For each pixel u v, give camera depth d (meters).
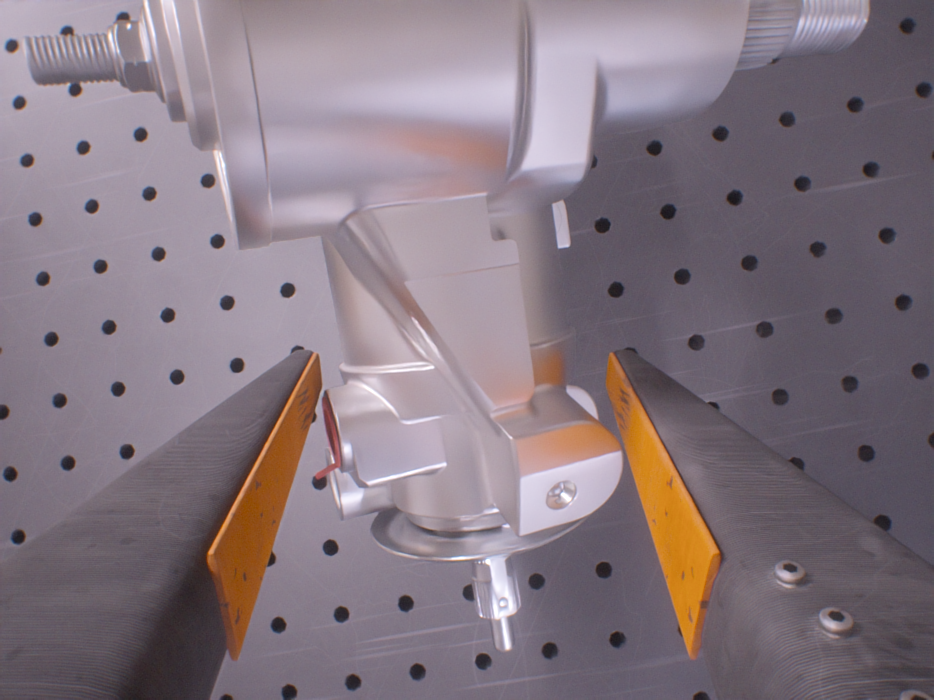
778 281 0.254
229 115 0.093
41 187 0.284
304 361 0.142
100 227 0.280
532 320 0.139
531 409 0.132
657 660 0.249
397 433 0.140
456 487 0.144
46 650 0.070
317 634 0.261
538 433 0.127
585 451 0.131
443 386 0.135
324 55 0.094
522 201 0.130
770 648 0.075
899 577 0.081
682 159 0.261
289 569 0.264
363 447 0.138
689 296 0.257
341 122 0.099
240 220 0.106
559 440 0.129
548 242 0.144
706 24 0.119
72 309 0.279
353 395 0.140
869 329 0.250
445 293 0.122
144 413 0.273
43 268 0.281
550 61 0.112
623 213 0.261
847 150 0.255
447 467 0.144
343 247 0.130
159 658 0.074
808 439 0.250
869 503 0.246
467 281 0.123
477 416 0.134
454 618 0.257
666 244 0.259
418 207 0.117
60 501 0.274
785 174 0.257
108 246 0.279
